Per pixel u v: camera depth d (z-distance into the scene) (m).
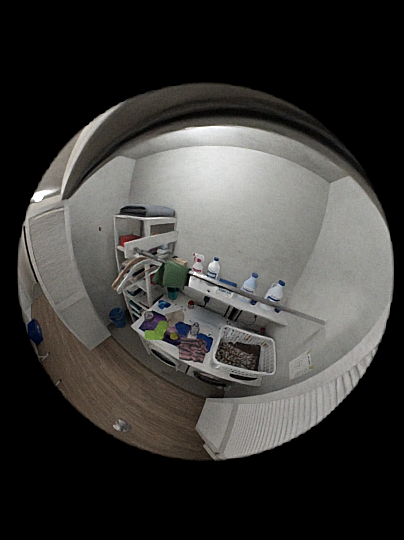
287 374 0.414
